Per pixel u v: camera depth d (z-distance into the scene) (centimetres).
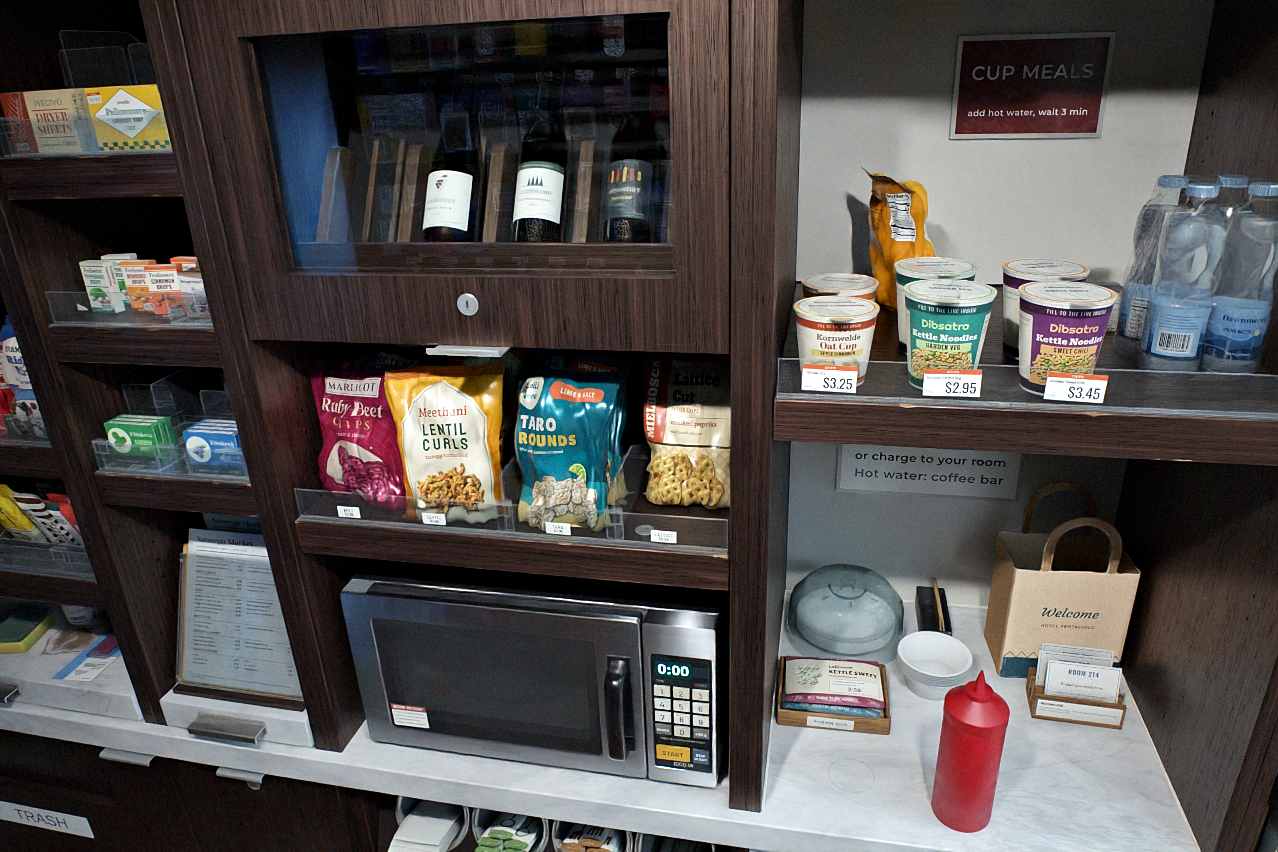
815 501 157.2
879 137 130.9
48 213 111.1
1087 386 87.3
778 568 131.6
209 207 98.5
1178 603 119.2
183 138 95.8
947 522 153.3
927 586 159.1
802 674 136.5
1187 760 113.2
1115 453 88.5
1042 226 130.9
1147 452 87.8
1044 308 88.2
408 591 120.0
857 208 135.6
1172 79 119.6
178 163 97.1
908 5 123.1
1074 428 88.4
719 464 111.6
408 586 120.9
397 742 129.5
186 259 113.7
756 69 80.6
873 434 93.4
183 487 117.4
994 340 110.6
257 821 141.5
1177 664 118.3
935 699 135.7
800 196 136.8
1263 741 96.8
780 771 123.8
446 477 111.1
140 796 145.9
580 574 108.9
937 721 131.8
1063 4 119.0
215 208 98.4
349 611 121.1
